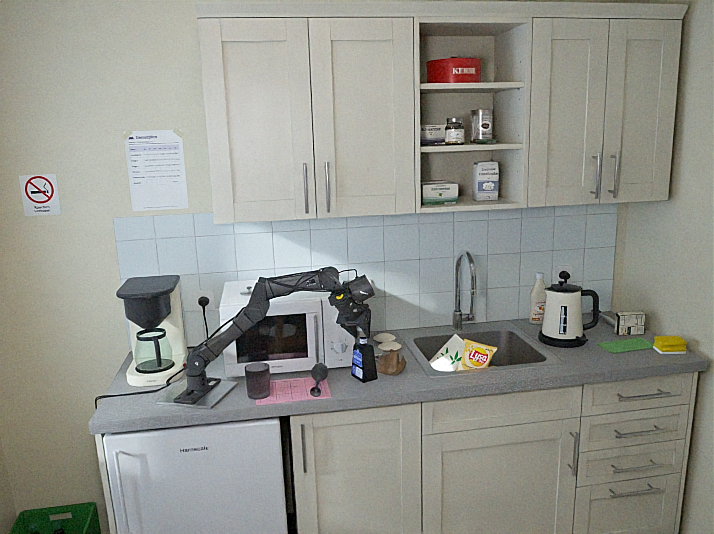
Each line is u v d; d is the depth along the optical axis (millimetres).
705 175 2128
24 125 2139
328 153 2015
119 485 1827
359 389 1972
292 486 2402
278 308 2038
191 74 2194
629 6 2046
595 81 2110
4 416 2365
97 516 2469
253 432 1907
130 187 2247
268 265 2398
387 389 1966
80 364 2369
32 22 2068
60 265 2270
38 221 2221
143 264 2316
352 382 2029
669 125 2195
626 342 2299
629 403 2144
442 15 1972
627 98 2153
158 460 1876
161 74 2177
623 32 2086
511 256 2562
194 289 2371
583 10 2034
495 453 2106
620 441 2175
